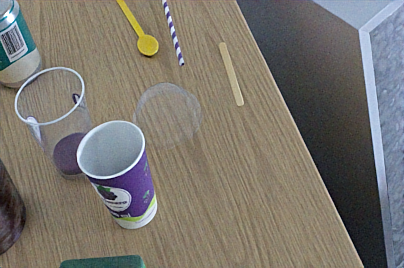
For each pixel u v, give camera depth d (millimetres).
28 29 1285
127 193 1071
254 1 1617
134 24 1344
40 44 1366
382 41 1455
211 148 1181
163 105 1243
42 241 1137
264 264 1059
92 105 1267
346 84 1526
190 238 1100
